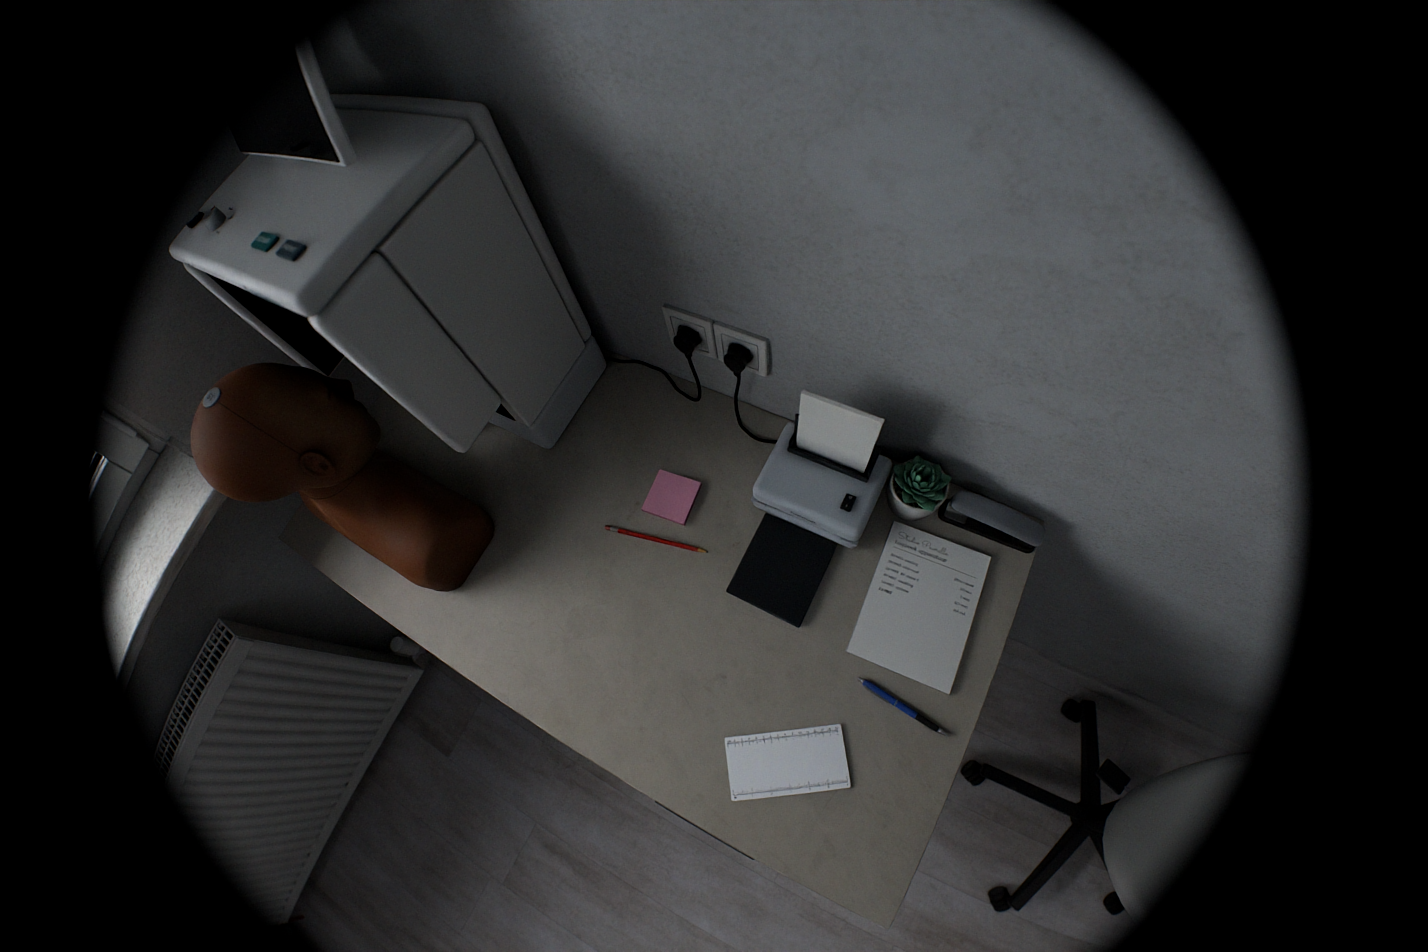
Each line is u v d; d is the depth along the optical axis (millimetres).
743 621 778
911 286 528
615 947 1244
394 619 848
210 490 753
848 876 640
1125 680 1170
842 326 633
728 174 514
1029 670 1367
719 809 690
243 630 919
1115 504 654
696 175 534
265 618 1023
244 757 969
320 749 1171
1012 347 528
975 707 695
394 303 531
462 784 1441
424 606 850
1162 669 1009
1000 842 1225
